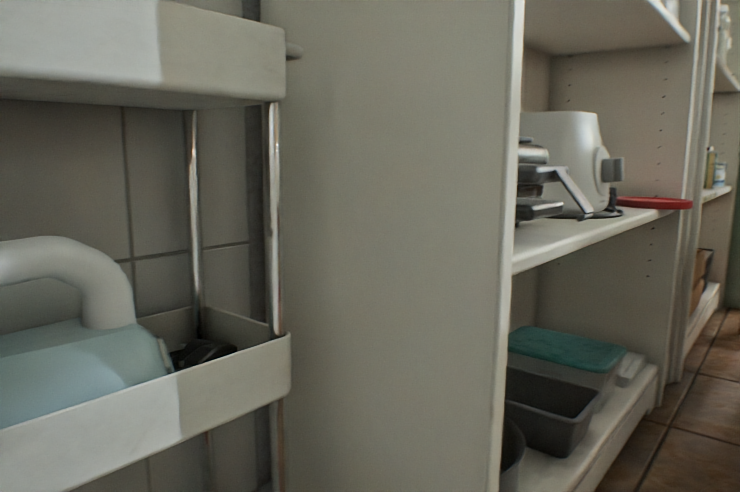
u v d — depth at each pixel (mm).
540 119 774
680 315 1181
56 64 285
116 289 382
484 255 421
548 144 762
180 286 530
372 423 521
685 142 991
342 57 487
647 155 1036
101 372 350
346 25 479
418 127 445
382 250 486
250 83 387
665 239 1034
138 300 497
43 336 362
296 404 592
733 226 1783
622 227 723
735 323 1637
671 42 956
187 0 499
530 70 1055
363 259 502
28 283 421
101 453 330
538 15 798
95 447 327
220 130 545
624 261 1089
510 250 419
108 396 330
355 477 546
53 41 283
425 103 437
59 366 335
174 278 523
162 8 328
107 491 492
